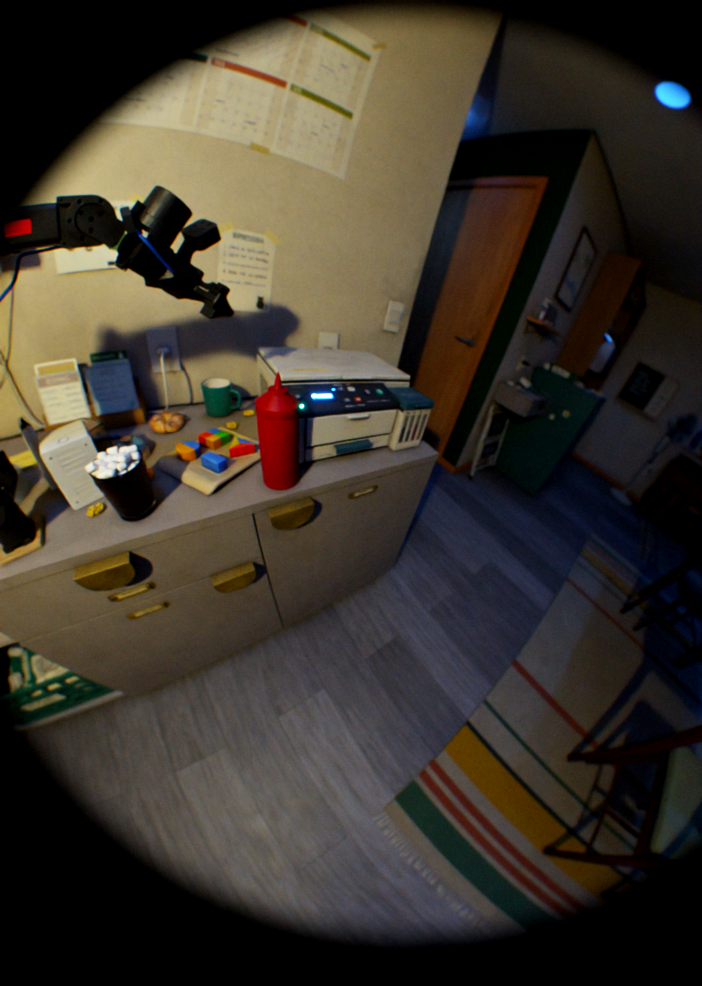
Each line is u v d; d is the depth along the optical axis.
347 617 1.041
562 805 0.582
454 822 0.530
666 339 2.291
